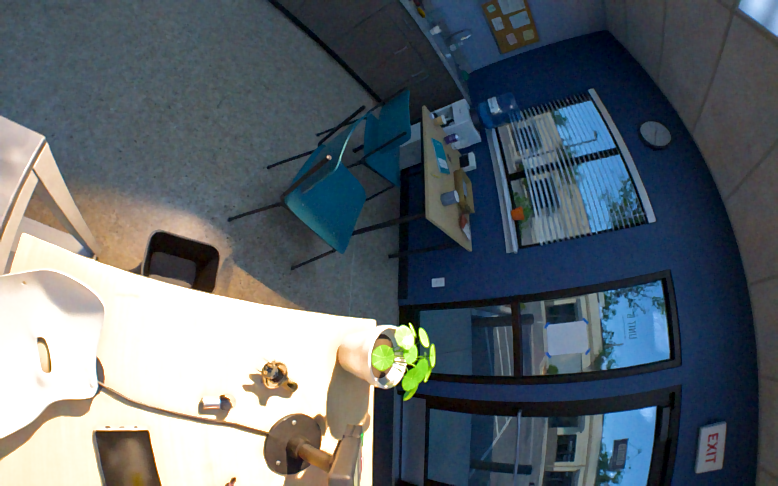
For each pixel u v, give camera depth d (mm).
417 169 2632
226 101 1166
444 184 1673
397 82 2285
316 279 1549
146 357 182
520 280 1708
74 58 384
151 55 744
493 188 2064
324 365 398
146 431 141
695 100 924
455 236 1652
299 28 1729
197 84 1004
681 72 947
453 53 2437
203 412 217
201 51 1005
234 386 264
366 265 1982
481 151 2249
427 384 1823
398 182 1735
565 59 1983
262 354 312
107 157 618
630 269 1278
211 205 1060
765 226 520
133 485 96
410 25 1708
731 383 581
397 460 1721
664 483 594
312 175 866
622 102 1550
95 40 449
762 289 545
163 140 857
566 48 2005
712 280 881
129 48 625
